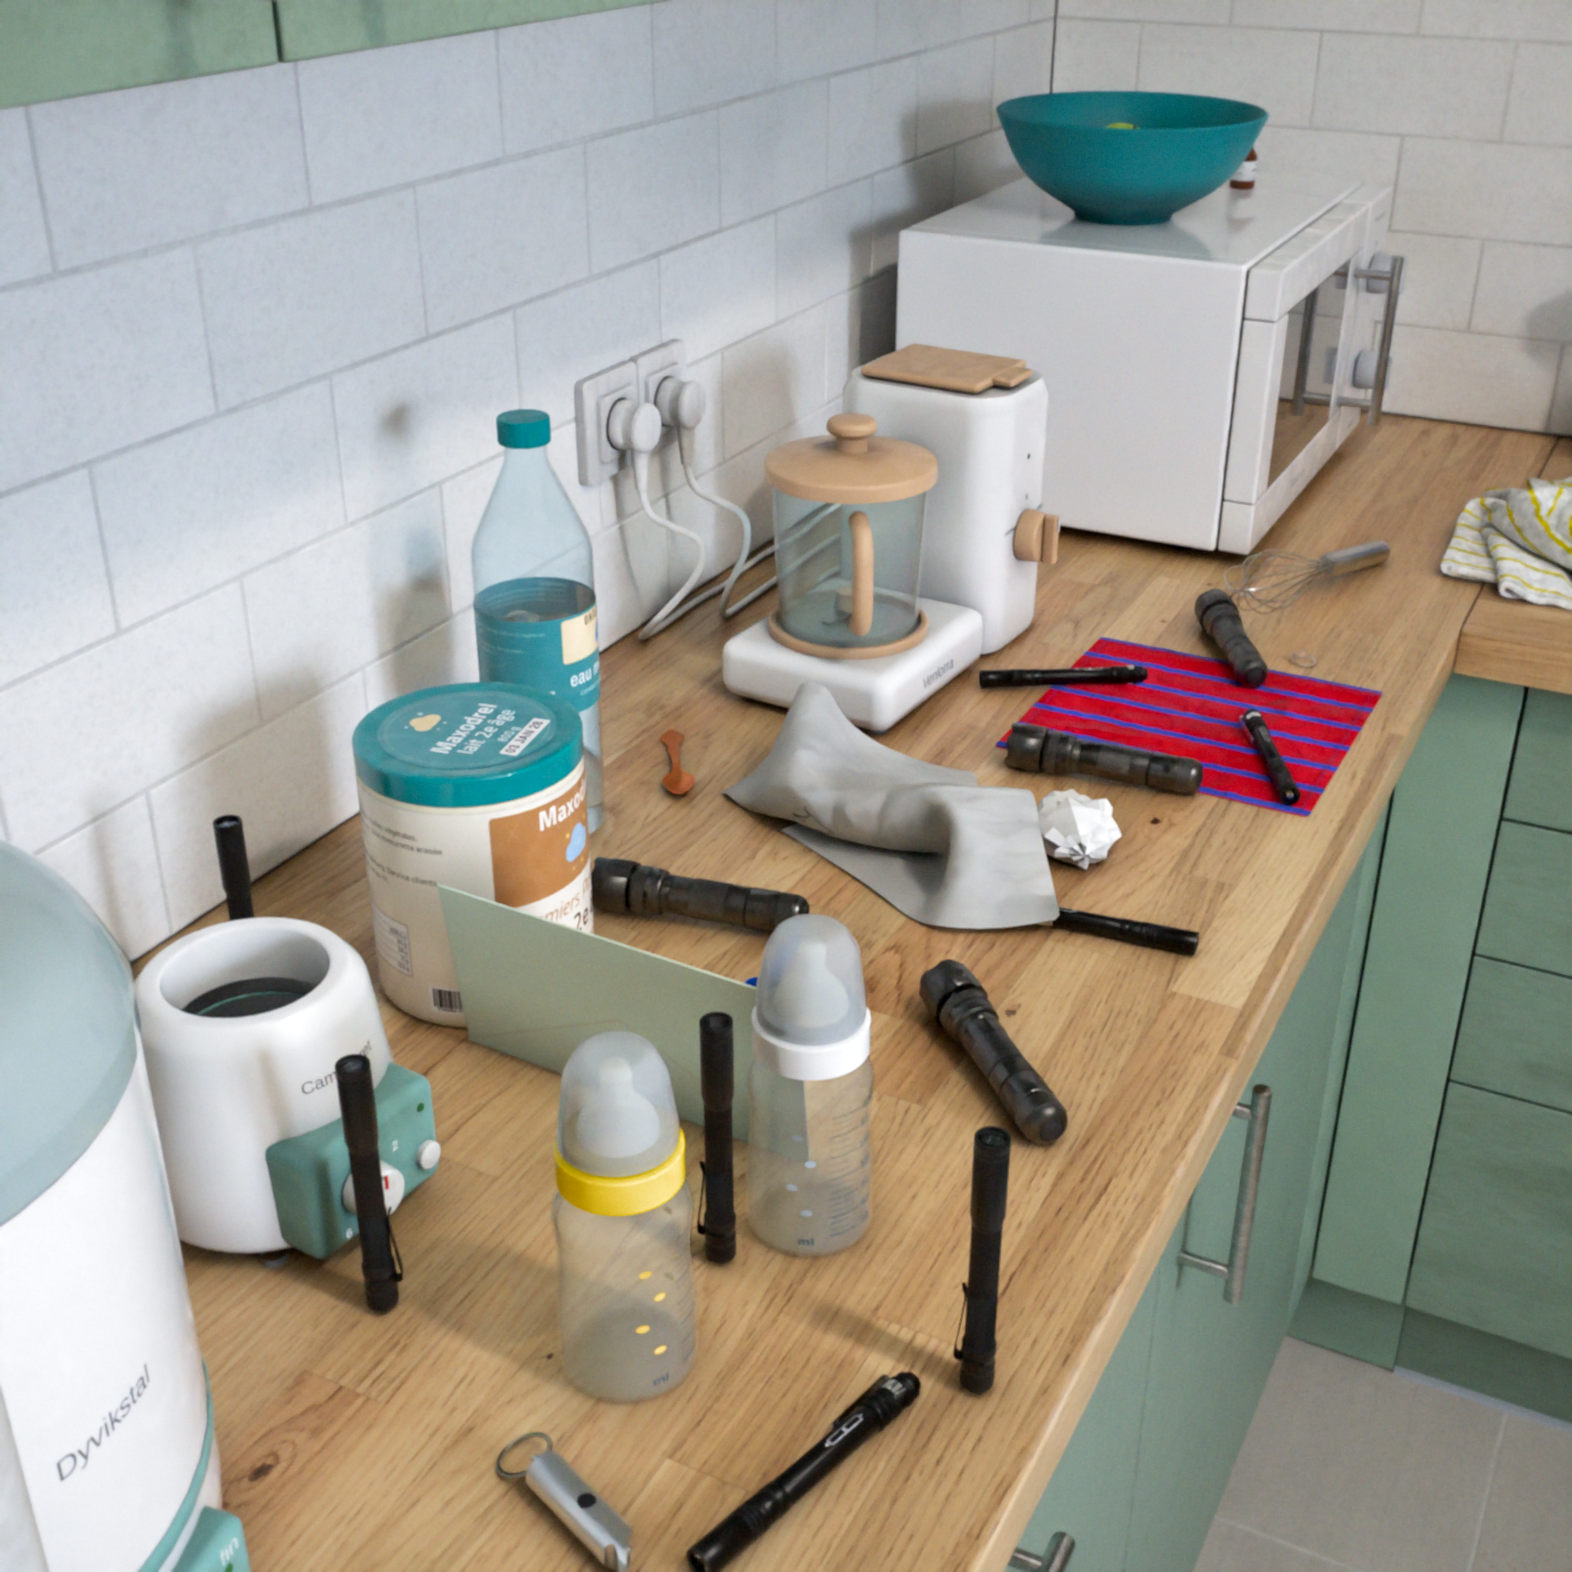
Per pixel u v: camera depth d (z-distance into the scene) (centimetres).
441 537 131.3
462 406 130.2
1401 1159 187.4
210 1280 88.9
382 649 128.1
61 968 68.8
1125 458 171.9
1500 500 176.1
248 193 107.9
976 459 145.3
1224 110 180.2
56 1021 70.6
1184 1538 155.8
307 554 119.1
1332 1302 206.6
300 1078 86.3
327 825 126.8
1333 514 184.6
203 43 59.8
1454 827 170.4
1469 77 196.8
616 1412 81.6
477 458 133.1
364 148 115.7
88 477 101.8
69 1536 60.6
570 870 105.9
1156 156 165.4
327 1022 86.9
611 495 150.3
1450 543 172.8
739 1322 86.4
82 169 97.0
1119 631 158.5
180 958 90.8
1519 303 203.5
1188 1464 148.6
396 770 100.5
